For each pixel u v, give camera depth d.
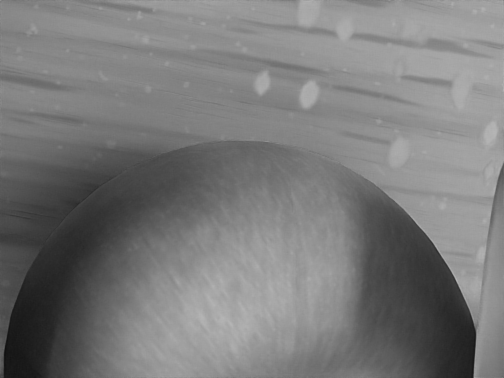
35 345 0.136
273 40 0.186
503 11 0.190
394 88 0.190
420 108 0.191
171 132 0.186
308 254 0.130
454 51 0.190
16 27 0.180
